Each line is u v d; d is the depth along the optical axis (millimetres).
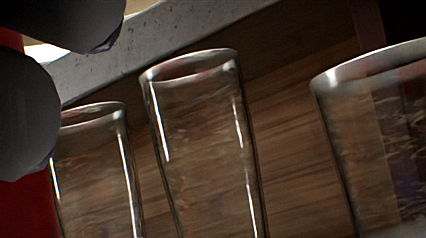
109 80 551
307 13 504
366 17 475
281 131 675
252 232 701
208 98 725
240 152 705
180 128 749
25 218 155
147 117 736
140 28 528
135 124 757
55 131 88
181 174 752
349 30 595
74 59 572
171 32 510
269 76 680
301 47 609
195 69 580
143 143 782
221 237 724
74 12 93
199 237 741
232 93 707
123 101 625
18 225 152
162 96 651
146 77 560
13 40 168
